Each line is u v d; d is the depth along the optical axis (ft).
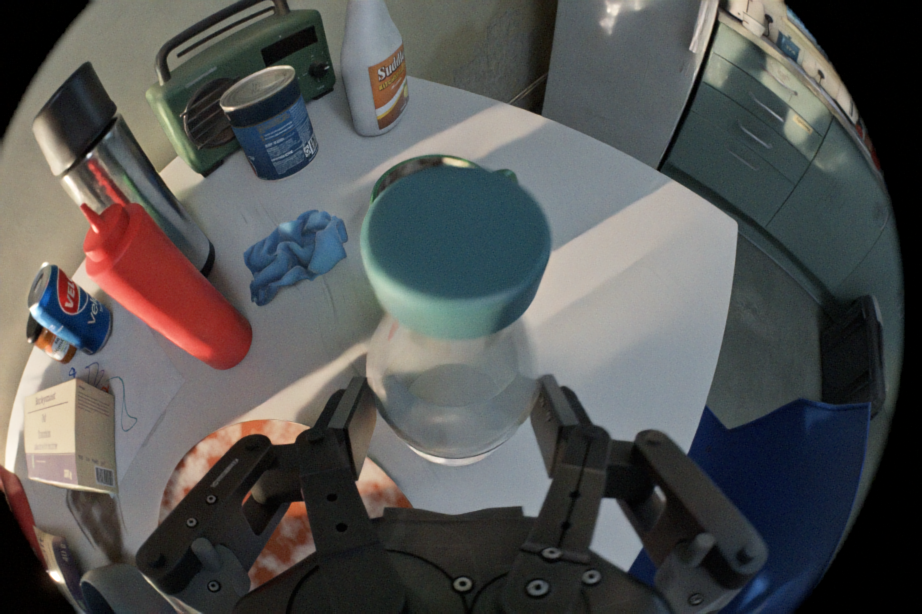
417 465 0.791
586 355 0.891
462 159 0.799
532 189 1.157
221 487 0.237
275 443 0.764
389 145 1.295
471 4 2.621
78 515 0.648
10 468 0.619
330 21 1.723
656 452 0.265
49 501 0.633
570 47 3.388
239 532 0.232
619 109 3.710
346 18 0.920
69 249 1.101
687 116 3.243
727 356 3.237
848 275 2.488
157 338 0.966
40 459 0.552
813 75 1.633
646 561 1.279
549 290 0.980
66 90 0.310
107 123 0.496
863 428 0.459
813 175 2.280
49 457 0.563
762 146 2.703
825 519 0.465
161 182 0.776
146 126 1.207
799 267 3.454
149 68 1.008
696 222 1.088
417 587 0.172
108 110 0.485
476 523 0.222
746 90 2.341
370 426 0.433
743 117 2.645
